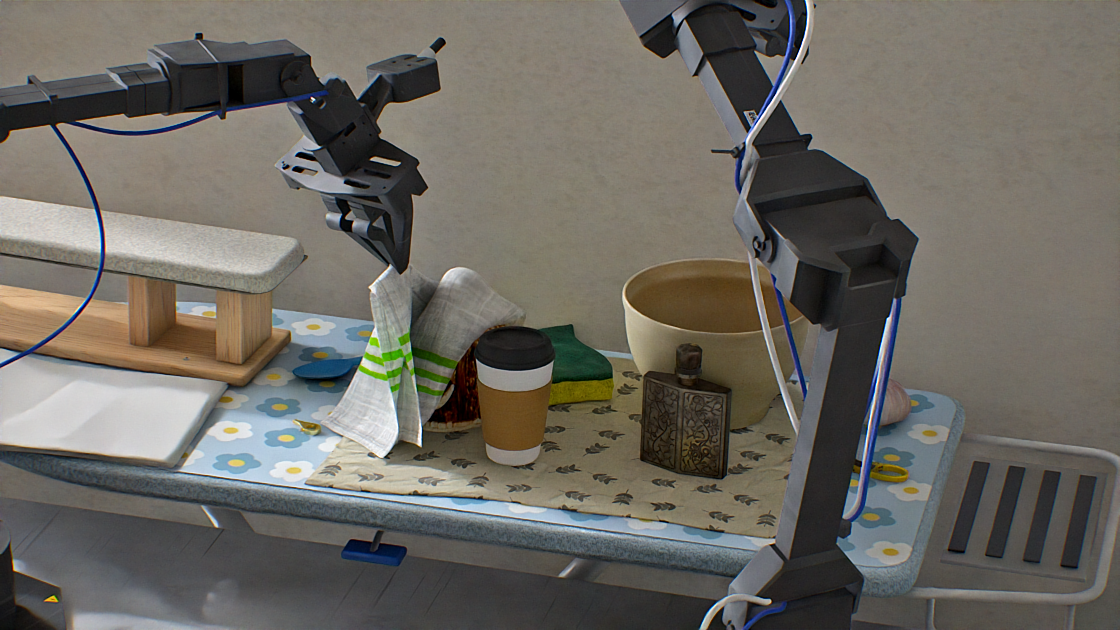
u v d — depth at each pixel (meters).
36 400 2.778
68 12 2.972
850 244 2.249
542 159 2.916
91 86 2.500
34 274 3.086
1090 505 2.709
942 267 2.865
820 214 2.284
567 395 2.804
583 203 2.923
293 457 2.701
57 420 2.741
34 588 2.668
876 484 2.688
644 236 2.922
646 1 2.393
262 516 3.129
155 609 2.660
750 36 2.373
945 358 2.898
